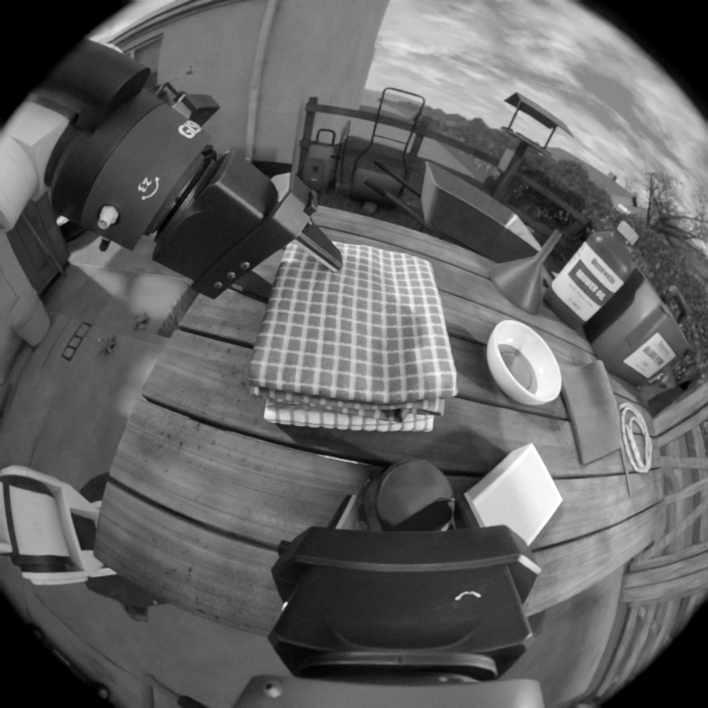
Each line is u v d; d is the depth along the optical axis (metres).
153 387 0.187
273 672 0.393
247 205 0.120
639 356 0.306
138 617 0.357
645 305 0.257
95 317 0.951
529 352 0.295
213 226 0.125
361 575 0.075
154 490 0.144
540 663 0.392
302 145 1.936
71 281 1.014
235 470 0.172
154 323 0.969
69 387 0.727
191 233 0.125
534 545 0.175
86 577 0.148
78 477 0.564
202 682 0.261
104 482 0.503
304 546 0.090
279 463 0.184
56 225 0.771
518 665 0.419
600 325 0.372
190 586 0.112
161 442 0.166
